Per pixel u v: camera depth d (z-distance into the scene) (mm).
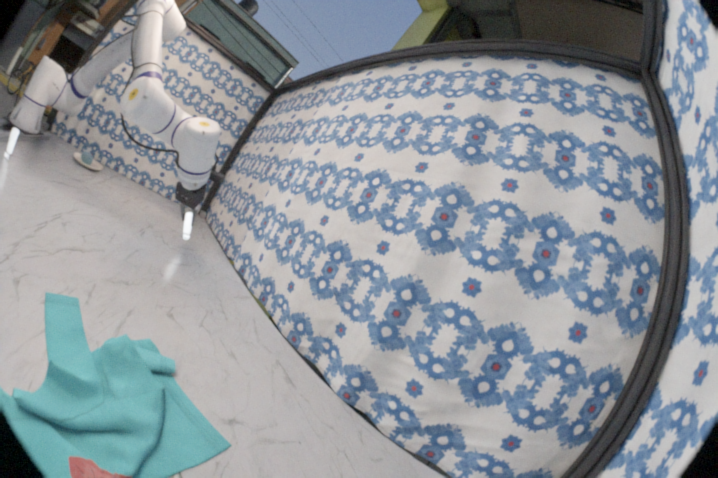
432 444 269
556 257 291
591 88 299
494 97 455
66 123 433
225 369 297
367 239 514
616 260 215
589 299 226
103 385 101
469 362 304
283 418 260
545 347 247
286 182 819
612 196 242
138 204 685
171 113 389
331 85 958
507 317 303
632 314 170
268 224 788
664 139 143
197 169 489
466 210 414
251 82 1252
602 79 278
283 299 595
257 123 1367
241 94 1239
